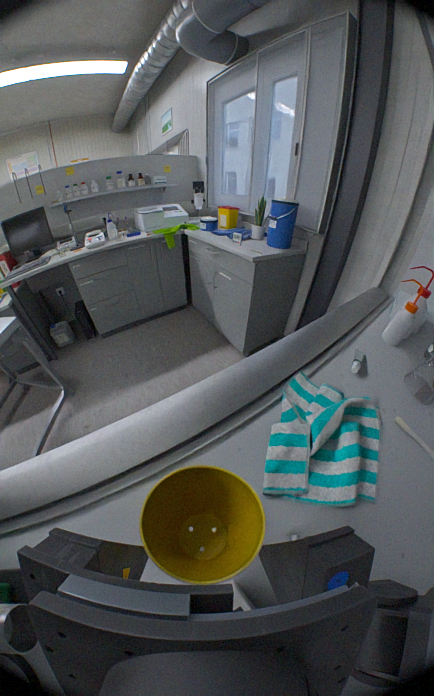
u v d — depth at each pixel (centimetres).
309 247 117.1
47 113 148.8
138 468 24.5
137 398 132.5
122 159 130.7
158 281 170.7
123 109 177.6
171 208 156.4
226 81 78.2
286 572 5.9
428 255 48.3
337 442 26.5
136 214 148.8
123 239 134.6
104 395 132.3
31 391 127.3
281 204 92.7
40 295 158.2
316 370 38.8
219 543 13.5
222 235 131.4
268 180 107.1
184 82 110.8
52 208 123.6
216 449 27.3
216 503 16.5
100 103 180.2
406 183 51.3
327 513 19.4
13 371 127.0
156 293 177.3
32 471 19.0
